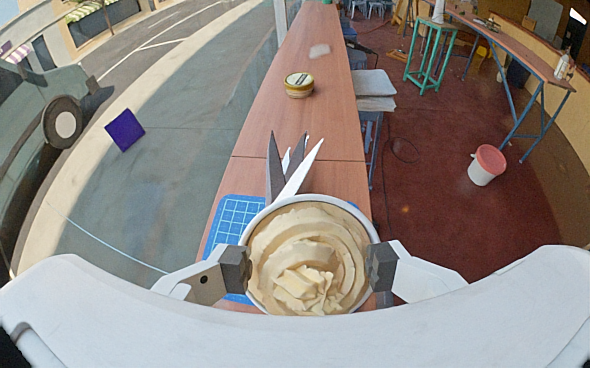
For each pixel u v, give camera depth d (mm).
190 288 51
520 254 971
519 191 1377
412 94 2526
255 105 669
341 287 79
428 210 1419
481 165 1402
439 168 1690
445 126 2077
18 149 1019
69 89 1980
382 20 5207
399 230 1336
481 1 3299
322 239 94
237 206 414
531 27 2440
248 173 479
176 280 53
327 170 478
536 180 1411
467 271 1023
